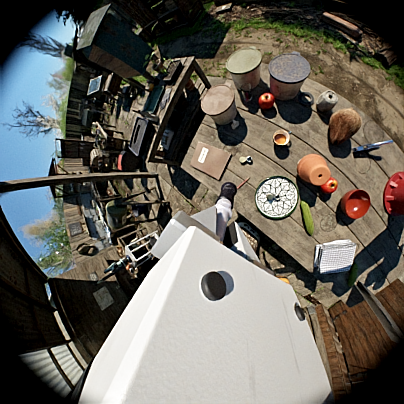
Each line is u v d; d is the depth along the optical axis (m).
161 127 0.896
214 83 1.027
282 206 0.394
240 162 0.455
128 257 1.510
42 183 0.466
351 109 0.132
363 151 0.177
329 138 0.246
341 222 0.271
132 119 2.077
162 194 1.928
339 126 0.178
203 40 0.844
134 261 1.454
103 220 2.186
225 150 0.476
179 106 0.992
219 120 0.403
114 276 1.680
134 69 0.665
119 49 0.406
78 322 0.660
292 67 0.170
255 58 0.211
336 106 0.192
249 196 0.467
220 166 0.494
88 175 0.892
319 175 0.226
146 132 0.885
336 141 0.212
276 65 0.191
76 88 2.318
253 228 1.226
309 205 0.340
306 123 0.278
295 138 0.318
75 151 2.544
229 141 0.456
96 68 2.120
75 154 2.598
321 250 0.300
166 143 1.256
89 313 0.881
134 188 2.483
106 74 2.252
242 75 0.267
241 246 0.072
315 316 0.712
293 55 0.148
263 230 0.462
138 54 0.552
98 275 1.482
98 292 1.246
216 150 0.485
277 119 0.332
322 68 0.403
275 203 0.407
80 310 0.818
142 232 2.779
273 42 0.512
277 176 0.378
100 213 2.237
